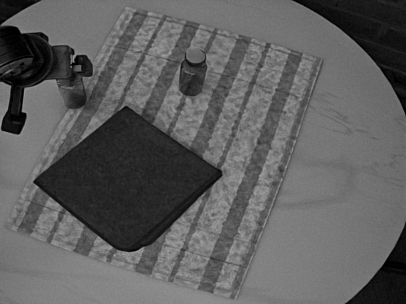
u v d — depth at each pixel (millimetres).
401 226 773
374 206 783
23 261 719
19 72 456
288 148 807
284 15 911
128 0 904
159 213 747
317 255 749
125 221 740
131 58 852
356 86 864
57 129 796
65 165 764
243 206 767
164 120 812
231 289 719
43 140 793
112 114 811
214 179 773
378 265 747
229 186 778
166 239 742
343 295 727
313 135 823
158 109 819
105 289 713
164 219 744
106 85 830
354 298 1428
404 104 1332
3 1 1455
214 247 741
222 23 895
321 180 795
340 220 772
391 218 777
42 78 508
